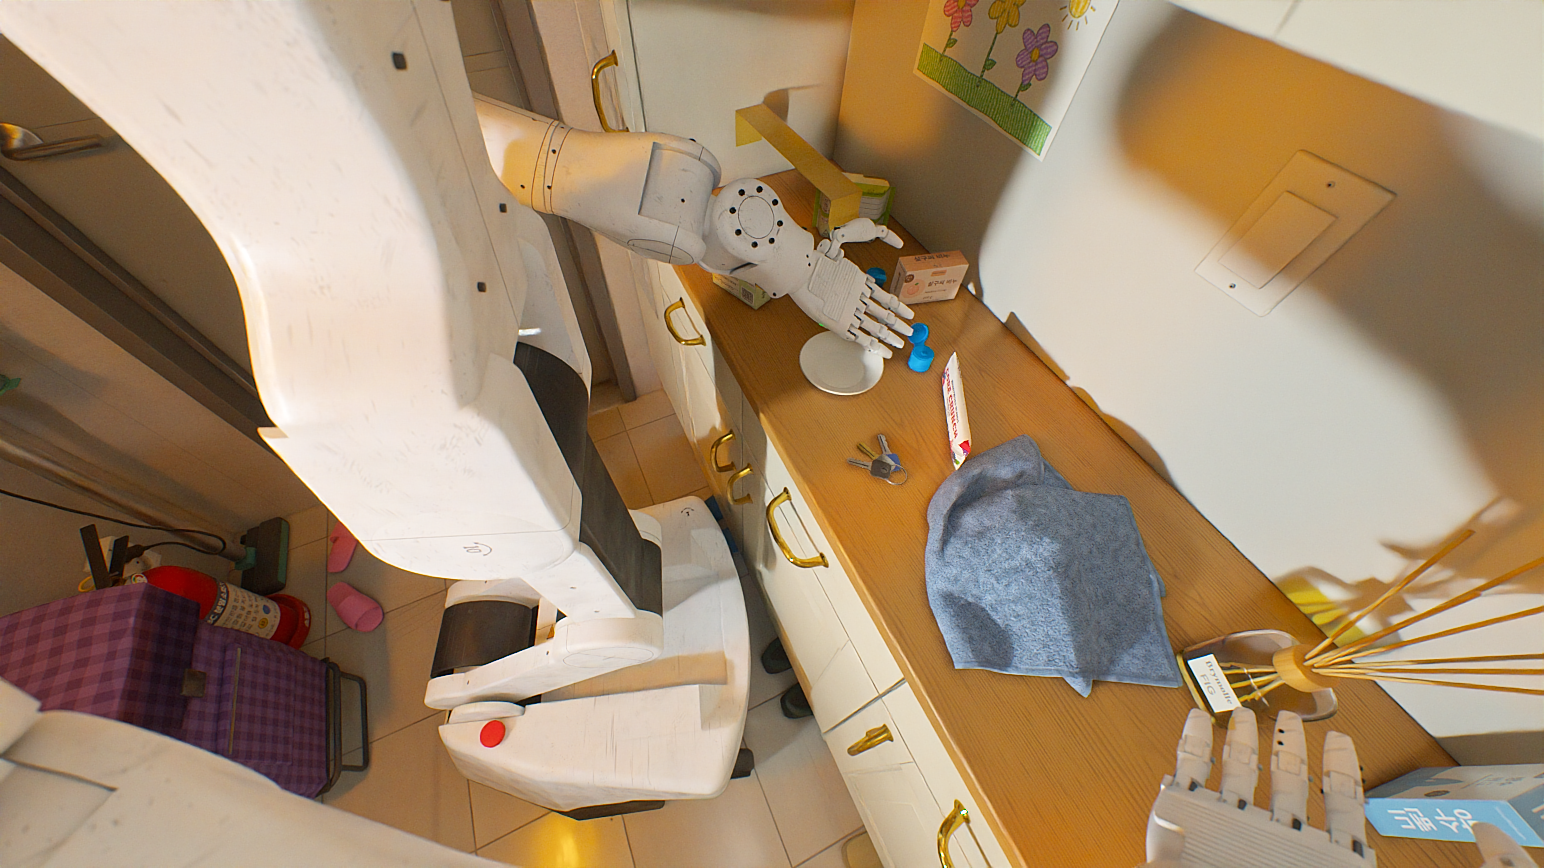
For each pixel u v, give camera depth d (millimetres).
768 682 1285
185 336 1130
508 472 322
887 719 631
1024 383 674
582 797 939
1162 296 531
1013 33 583
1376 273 387
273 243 234
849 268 592
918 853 710
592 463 554
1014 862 412
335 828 172
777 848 1102
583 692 1003
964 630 482
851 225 579
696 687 937
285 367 252
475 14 959
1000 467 559
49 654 734
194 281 1092
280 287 245
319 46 166
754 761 1191
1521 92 103
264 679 991
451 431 282
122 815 156
